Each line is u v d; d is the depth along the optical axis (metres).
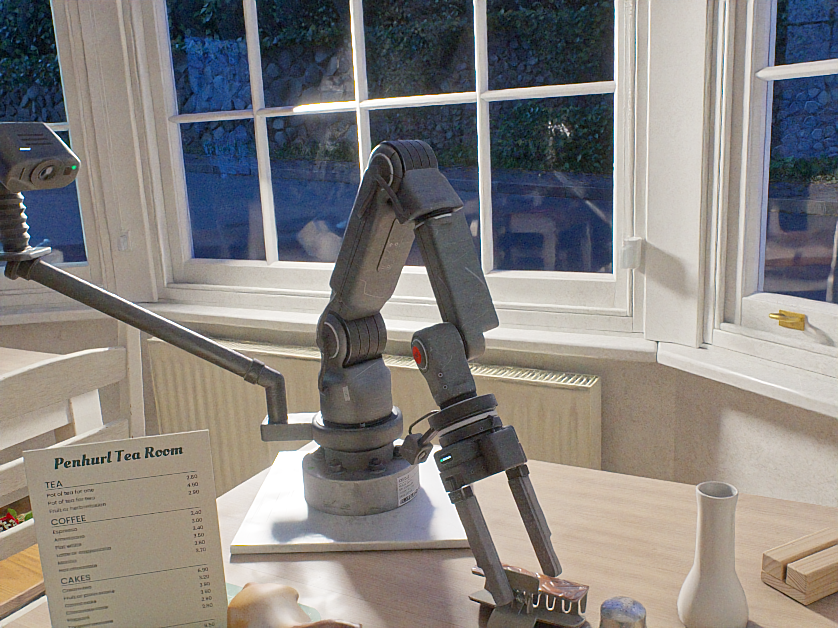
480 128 1.673
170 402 2.069
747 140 1.340
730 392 1.428
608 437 1.639
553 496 0.995
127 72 2.040
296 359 1.843
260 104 1.944
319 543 0.884
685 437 1.545
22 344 2.196
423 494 0.991
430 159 0.825
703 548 0.705
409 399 1.717
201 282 2.141
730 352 1.415
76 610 0.683
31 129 0.908
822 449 1.274
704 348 1.468
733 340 1.405
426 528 0.904
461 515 0.730
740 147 1.354
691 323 1.470
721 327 1.427
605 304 1.622
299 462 1.109
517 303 1.676
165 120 2.075
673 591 0.780
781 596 0.763
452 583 0.813
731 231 1.397
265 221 1.999
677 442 1.567
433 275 0.809
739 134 1.352
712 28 1.350
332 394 0.946
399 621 0.753
